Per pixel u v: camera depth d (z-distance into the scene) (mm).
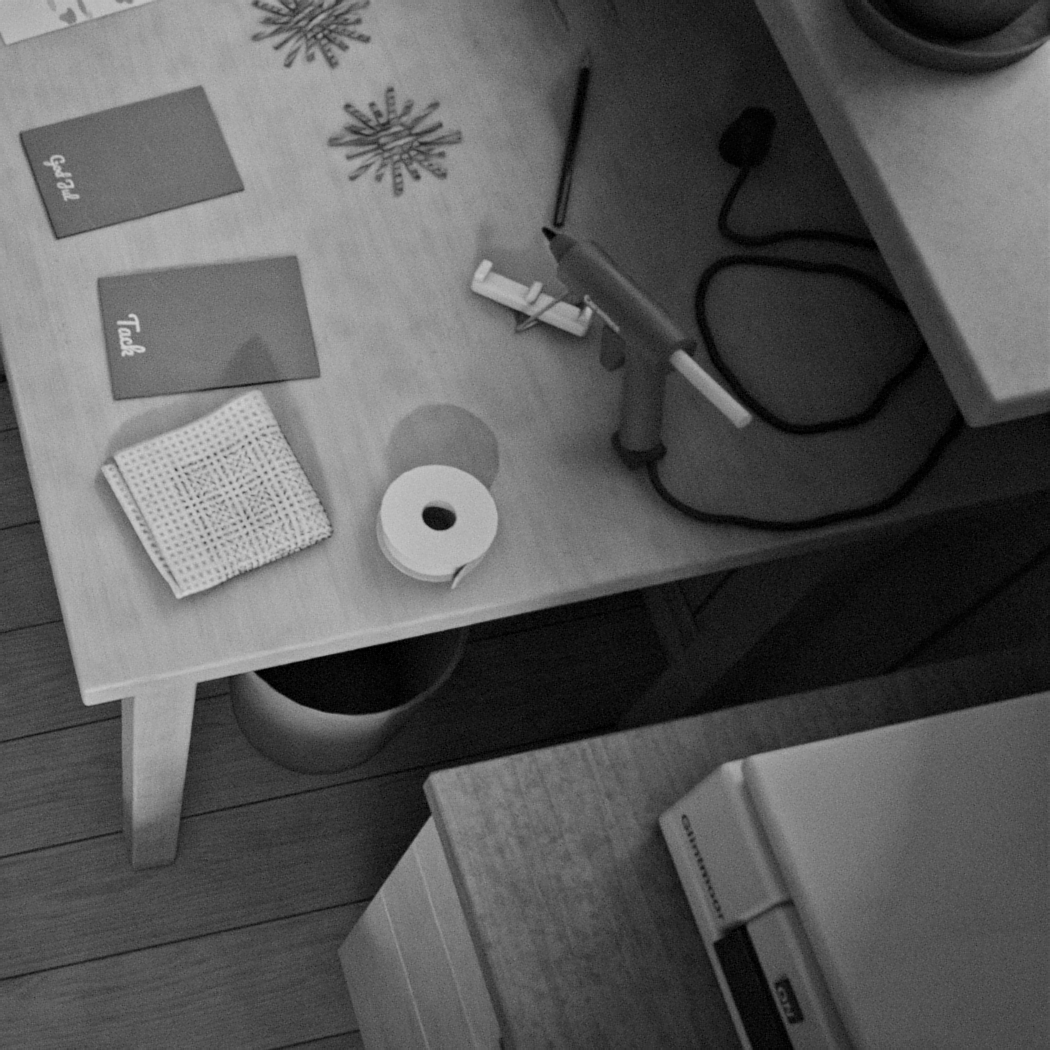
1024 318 924
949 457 1101
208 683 1864
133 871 1783
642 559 1082
